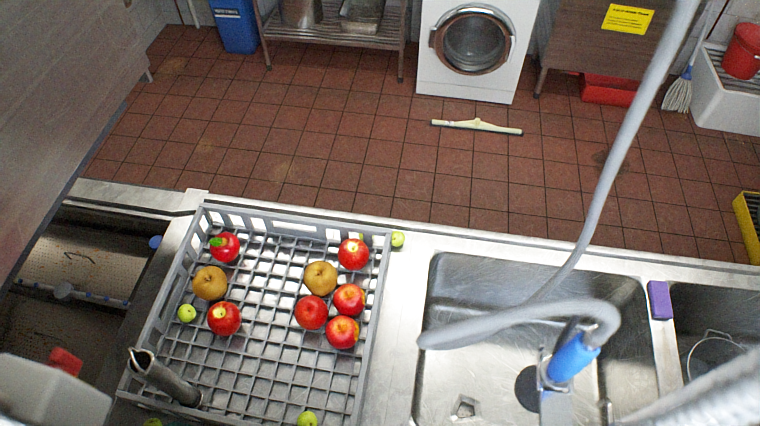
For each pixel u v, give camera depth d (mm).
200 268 1162
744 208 2259
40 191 706
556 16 2387
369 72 3032
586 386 1262
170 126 2752
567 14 2359
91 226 1393
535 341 1346
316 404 966
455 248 1194
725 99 2532
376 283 1028
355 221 1241
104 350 1167
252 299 1112
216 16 2921
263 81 2990
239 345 1043
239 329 1066
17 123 641
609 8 2282
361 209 2375
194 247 1199
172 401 958
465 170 2526
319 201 2407
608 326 453
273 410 957
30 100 660
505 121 2754
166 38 3316
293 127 2732
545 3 2680
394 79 2988
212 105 2858
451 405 1242
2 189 629
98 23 781
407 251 1190
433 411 1233
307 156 2594
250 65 3094
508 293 1305
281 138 2679
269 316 1086
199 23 3366
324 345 1044
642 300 1116
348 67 3066
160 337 1035
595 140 2662
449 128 2719
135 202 1325
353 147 2632
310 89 2935
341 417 938
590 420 1206
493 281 1266
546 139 2665
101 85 818
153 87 2977
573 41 2479
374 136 2682
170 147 2647
